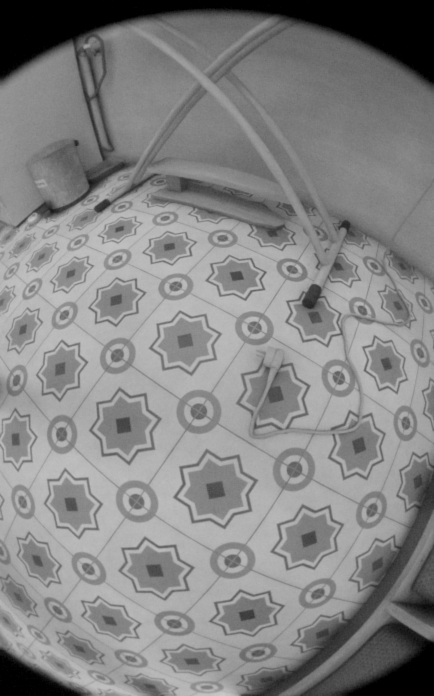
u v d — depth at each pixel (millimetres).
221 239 575
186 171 536
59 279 543
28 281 551
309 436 400
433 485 327
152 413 418
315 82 257
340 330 477
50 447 389
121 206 658
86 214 656
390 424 400
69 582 282
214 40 199
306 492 363
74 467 378
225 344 465
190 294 509
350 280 531
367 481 362
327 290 516
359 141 361
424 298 523
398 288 530
